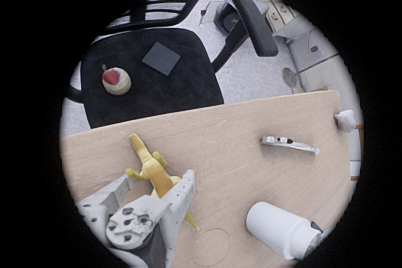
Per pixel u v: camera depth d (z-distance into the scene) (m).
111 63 0.380
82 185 0.125
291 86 1.409
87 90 0.353
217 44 1.096
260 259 0.207
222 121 0.199
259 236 0.170
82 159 0.127
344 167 0.358
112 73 0.325
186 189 0.098
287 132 0.253
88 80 0.353
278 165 0.236
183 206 0.089
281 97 0.256
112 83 0.330
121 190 0.102
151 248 0.050
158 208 0.063
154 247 0.054
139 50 0.418
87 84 0.353
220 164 0.192
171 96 0.451
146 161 0.135
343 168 0.354
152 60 0.426
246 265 0.195
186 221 0.166
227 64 1.116
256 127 0.223
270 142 0.204
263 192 0.218
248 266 0.196
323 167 0.300
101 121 0.364
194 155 0.178
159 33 0.448
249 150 0.214
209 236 0.176
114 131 0.144
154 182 0.132
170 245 0.075
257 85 1.228
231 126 0.204
